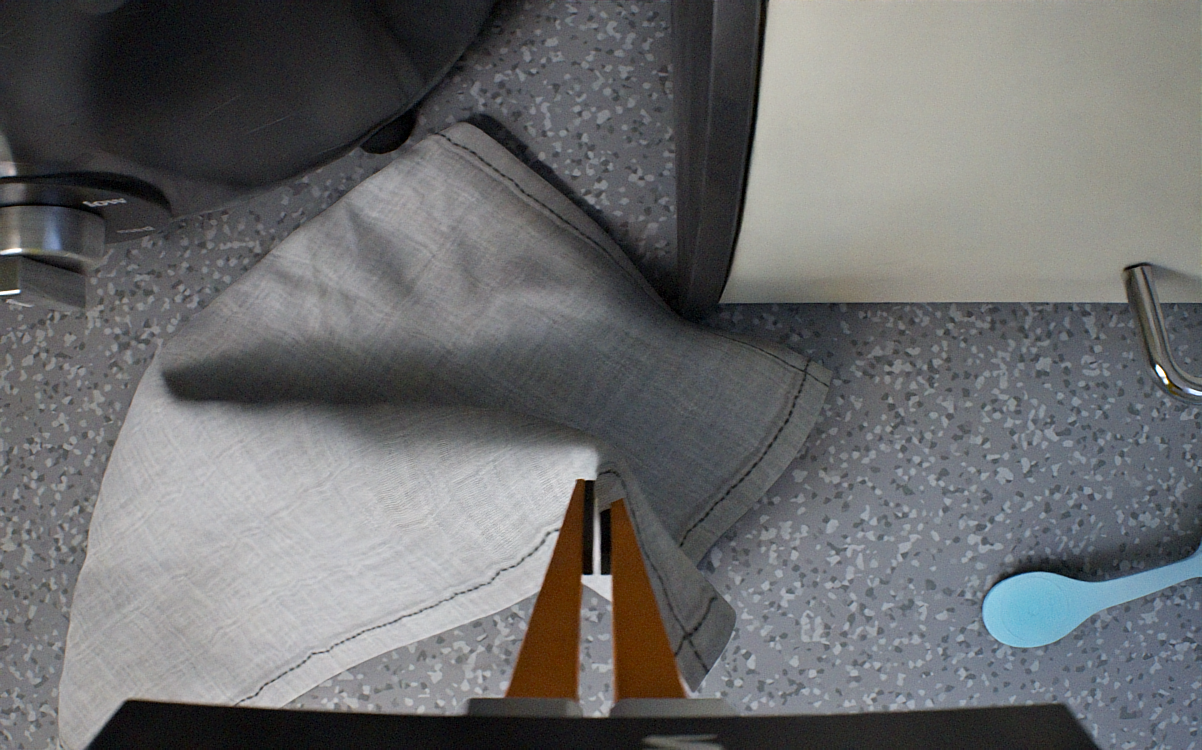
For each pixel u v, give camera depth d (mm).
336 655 274
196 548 272
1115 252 229
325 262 271
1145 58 174
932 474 282
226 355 268
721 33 170
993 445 282
